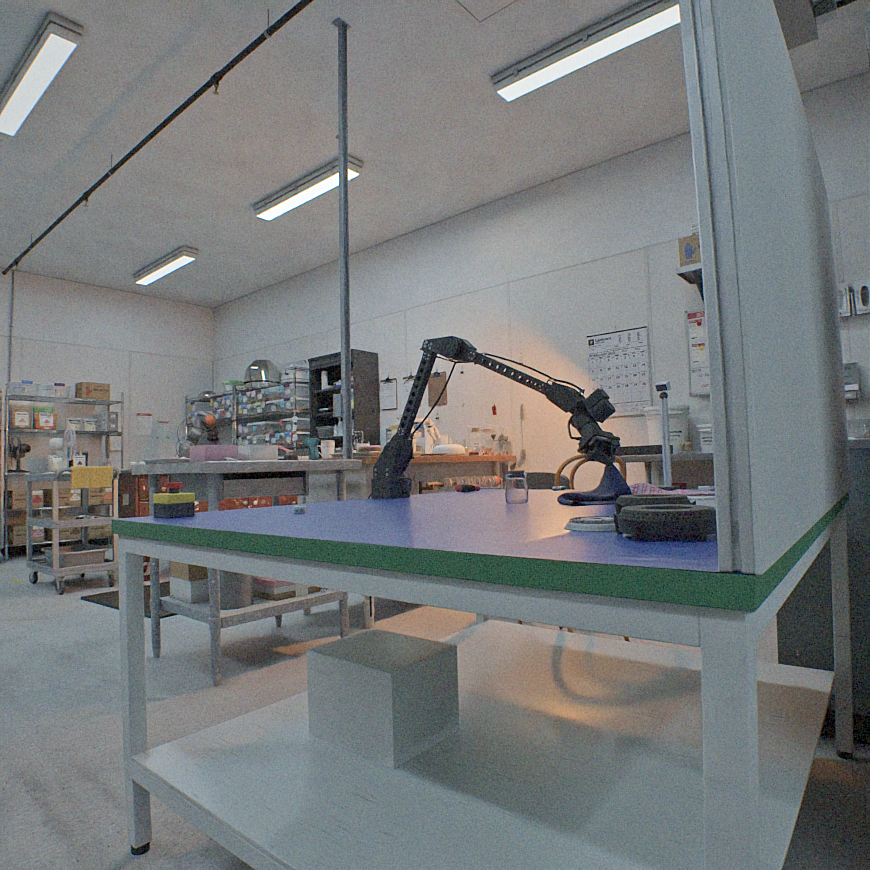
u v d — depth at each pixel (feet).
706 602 1.673
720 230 1.695
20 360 20.899
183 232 18.319
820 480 2.991
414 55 10.638
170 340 25.441
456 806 3.413
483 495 6.332
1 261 19.889
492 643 6.647
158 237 18.612
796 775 3.546
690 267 12.284
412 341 18.890
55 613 11.519
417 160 14.489
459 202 16.938
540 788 3.580
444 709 4.326
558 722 4.523
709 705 1.686
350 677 4.155
